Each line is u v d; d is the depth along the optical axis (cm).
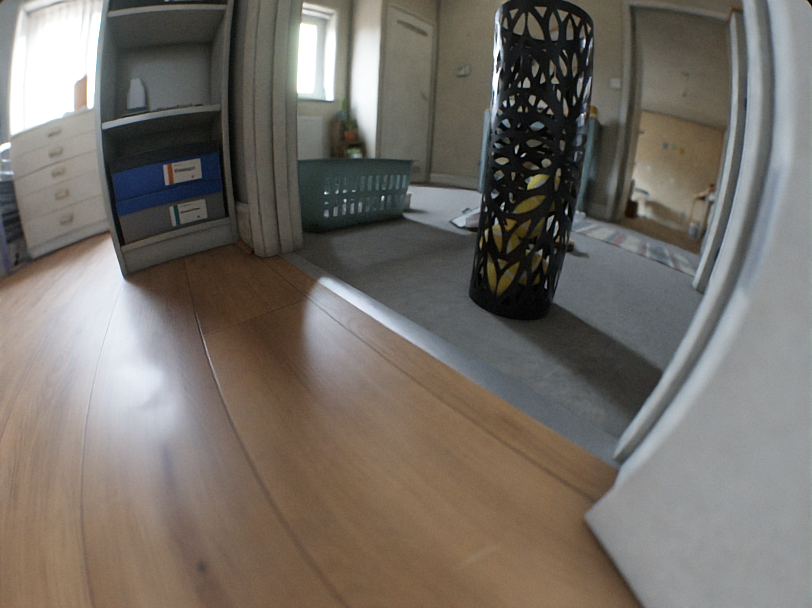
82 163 93.1
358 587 12.8
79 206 102.9
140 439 19.1
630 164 190.3
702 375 11.9
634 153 199.6
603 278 65.0
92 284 50.5
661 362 33.6
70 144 80.3
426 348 35.8
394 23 191.8
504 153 33.9
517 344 37.5
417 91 251.3
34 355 23.6
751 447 5.6
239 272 56.3
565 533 15.5
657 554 9.0
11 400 14.7
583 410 26.6
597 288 58.2
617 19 107.8
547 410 26.7
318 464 21.0
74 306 39.6
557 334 40.0
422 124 276.8
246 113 48.1
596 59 140.3
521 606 11.3
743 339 6.7
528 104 28.5
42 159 67.5
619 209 195.0
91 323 34.7
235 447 21.1
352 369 31.8
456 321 42.2
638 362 33.8
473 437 24.2
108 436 18.0
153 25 32.9
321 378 30.2
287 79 47.7
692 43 115.9
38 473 10.5
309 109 234.2
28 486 8.6
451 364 33.3
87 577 6.5
